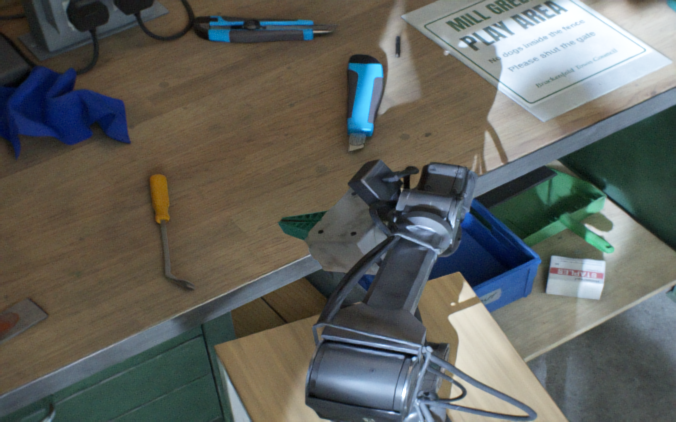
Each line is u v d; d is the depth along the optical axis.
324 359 1.084
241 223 1.616
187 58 1.830
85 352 1.487
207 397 1.780
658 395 2.439
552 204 2.580
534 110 1.739
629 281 2.448
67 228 1.616
